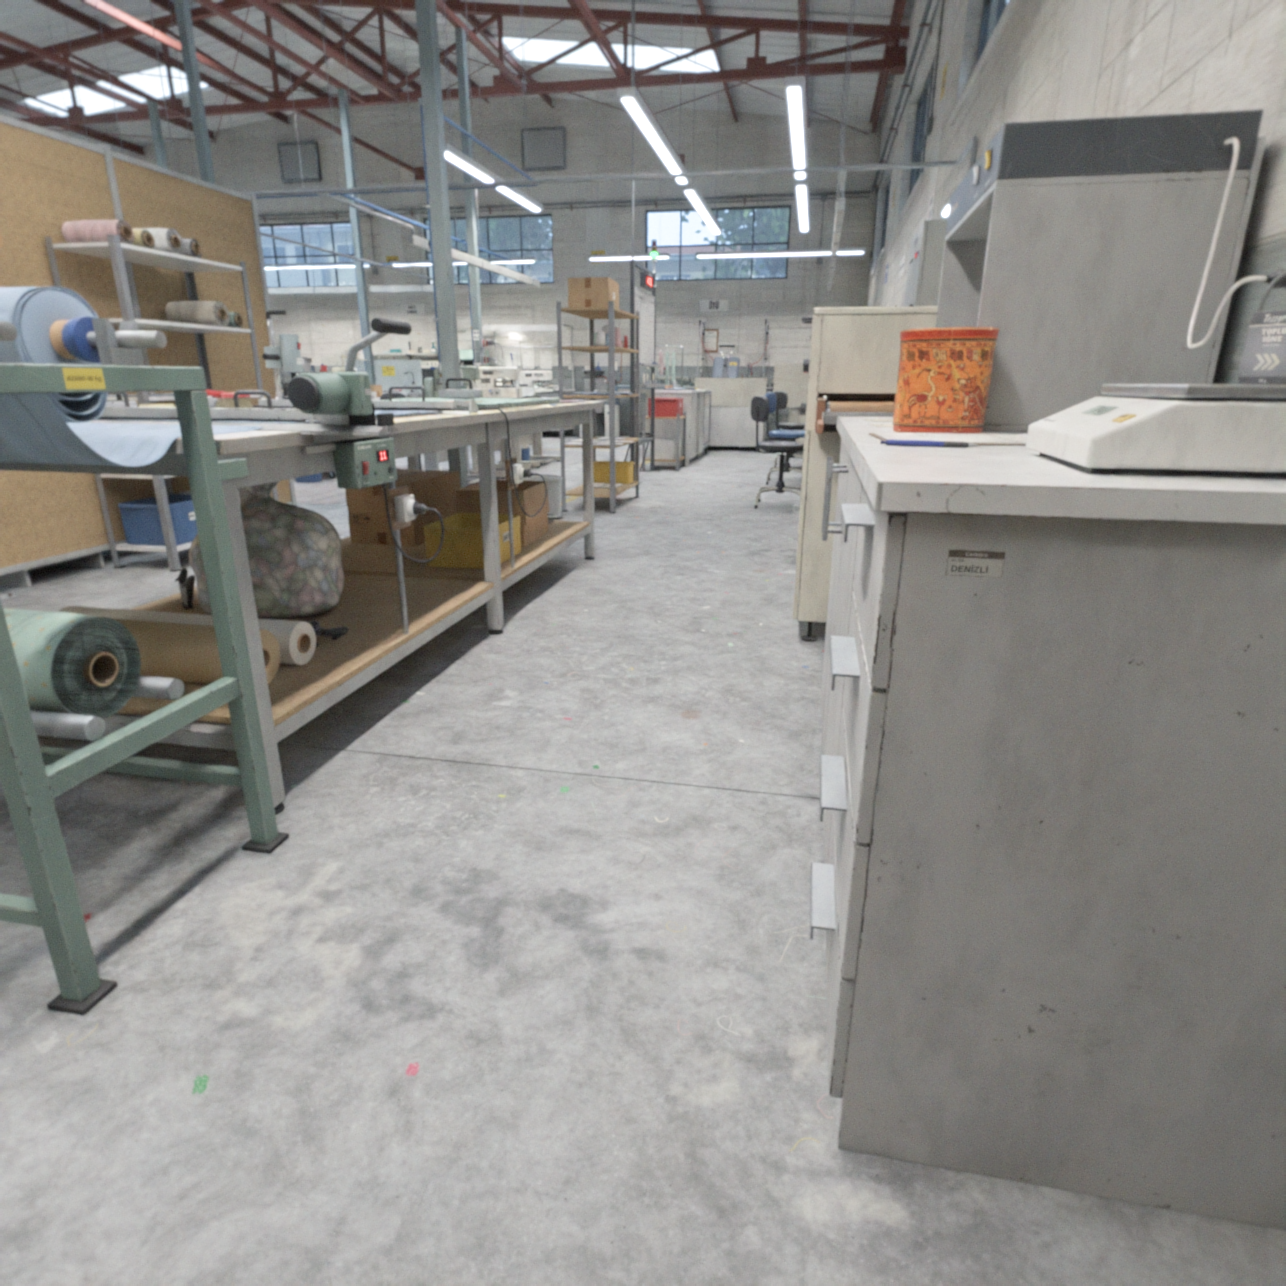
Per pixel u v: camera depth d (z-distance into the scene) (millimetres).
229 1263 921
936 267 4261
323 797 1946
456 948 1432
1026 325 1472
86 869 1657
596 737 2279
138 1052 1208
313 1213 977
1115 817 845
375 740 2254
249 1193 1000
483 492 3014
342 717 2406
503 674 2762
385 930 1478
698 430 9997
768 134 12479
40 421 1330
